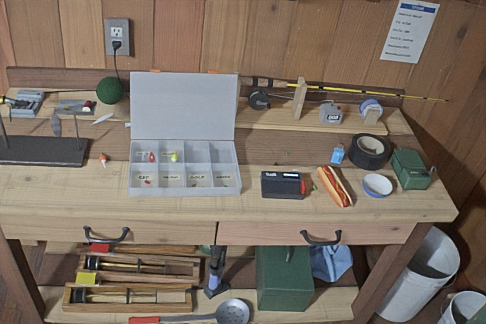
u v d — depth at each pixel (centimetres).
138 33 125.8
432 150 170.4
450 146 169.9
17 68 126.7
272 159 121.2
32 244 184.2
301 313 158.2
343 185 112.7
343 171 121.4
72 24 121.3
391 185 115.1
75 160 108.2
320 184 116.1
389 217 112.7
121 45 125.0
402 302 169.8
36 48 124.9
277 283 148.7
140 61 132.2
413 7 127.1
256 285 164.3
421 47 137.1
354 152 122.7
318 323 176.5
